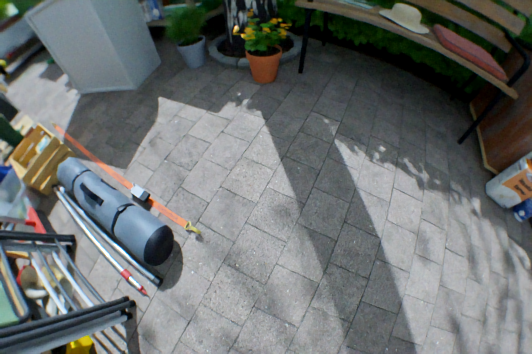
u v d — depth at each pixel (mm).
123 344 500
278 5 1329
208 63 1227
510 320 482
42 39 701
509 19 485
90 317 380
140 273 626
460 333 501
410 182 806
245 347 533
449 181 812
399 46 1187
